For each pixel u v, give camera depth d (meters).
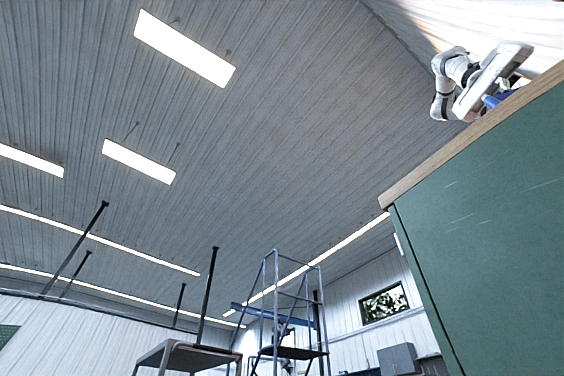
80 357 3.973
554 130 0.316
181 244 7.104
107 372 4.050
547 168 0.304
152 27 2.600
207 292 6.125
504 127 0.370
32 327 3.884
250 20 3.324
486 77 0.573
